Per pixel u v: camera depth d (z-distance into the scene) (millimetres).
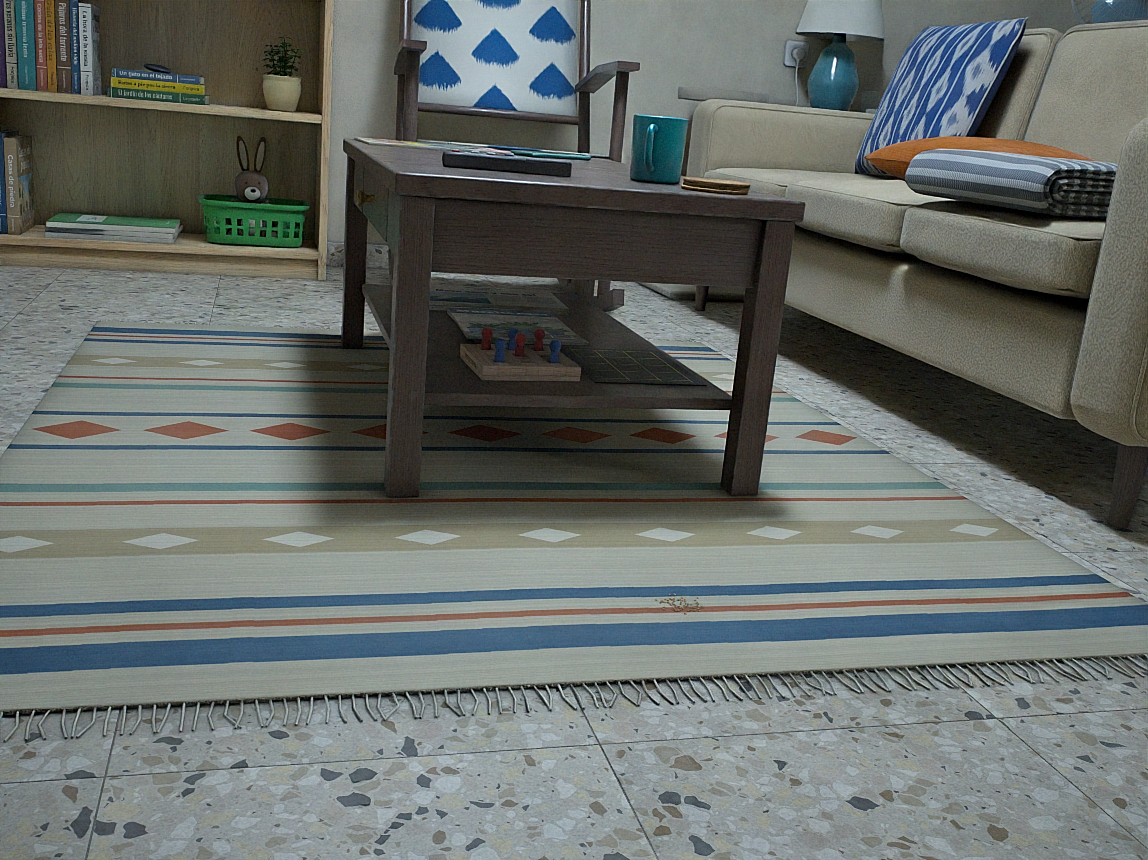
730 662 1137
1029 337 1808
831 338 3062
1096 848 894
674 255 1538
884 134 2959
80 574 1204
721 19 3646
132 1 3184
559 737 984
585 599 1255
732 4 3641
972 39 2766
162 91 3049
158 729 937
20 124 3199
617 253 1516
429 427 1863
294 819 841
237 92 3320
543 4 3286
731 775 950
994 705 1111
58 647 1048
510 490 1591
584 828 862
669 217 1521
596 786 917
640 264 1529
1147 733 1083
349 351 2361
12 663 1013
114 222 3154
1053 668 1198
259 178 3232
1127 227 1579
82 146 3256
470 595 1238
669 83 3661
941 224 1994
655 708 1047
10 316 2431
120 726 941
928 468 1909
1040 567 1478
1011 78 2786
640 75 3630
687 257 1543
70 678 996
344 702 1010
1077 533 1645
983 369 1922
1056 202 1775
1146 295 1551
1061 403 1738
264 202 3275
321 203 3188
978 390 2566
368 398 2007
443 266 1462
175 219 3344
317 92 3376
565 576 1312
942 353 2038
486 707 1023
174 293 2859
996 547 1538
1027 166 1796
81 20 2970
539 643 1141
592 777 929
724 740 1003
